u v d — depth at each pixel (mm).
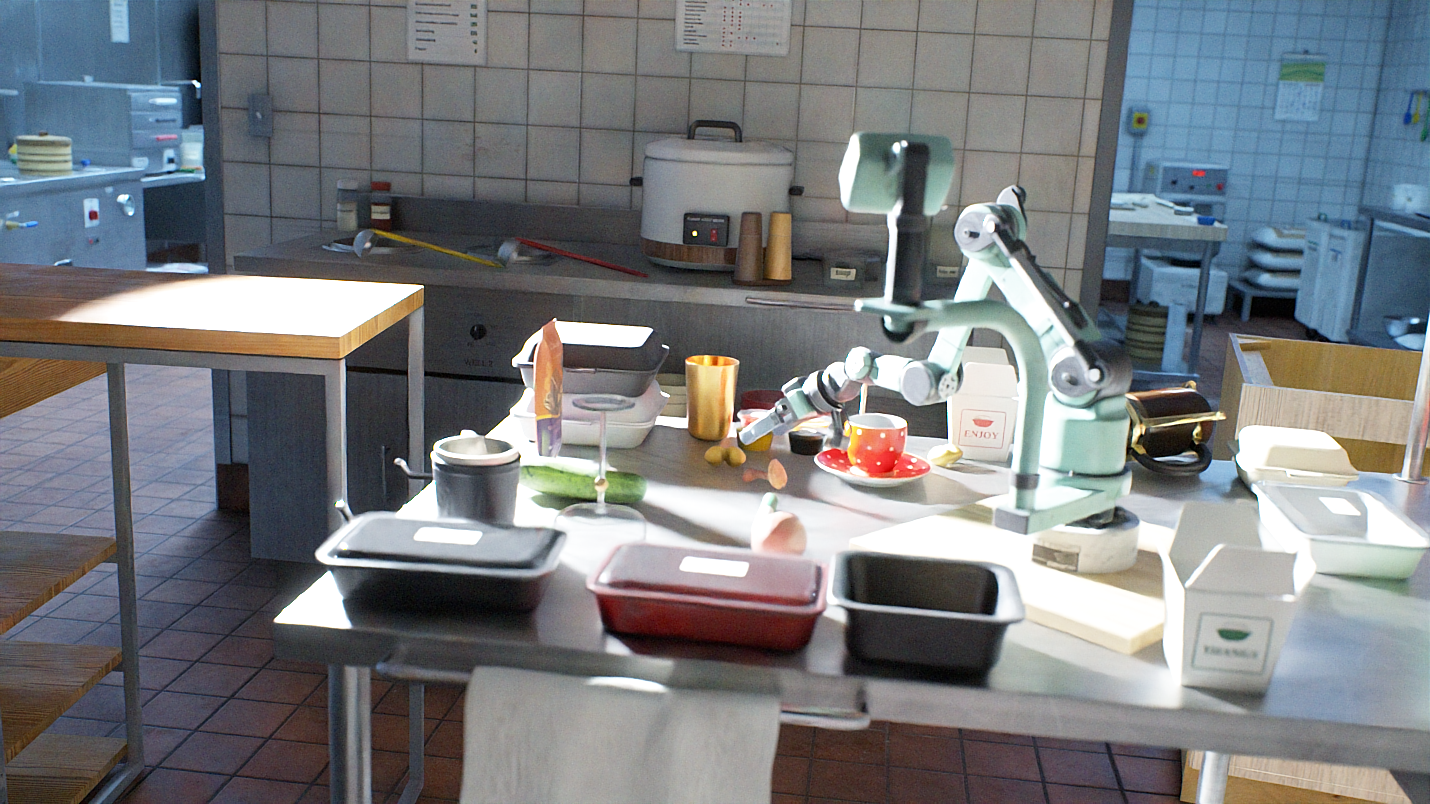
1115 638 1312
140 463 4693
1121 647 1308
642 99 3828
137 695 2656
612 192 3897
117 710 2937
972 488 1831
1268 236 9004
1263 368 2825
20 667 2536
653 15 3774
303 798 2627
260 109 3960
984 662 1229
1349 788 2589
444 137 3919
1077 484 1465
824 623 1346
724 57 3776
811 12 3722
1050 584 1431
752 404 3397
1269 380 2704
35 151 6078
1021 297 1522
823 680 1233
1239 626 1218
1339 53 9101
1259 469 1840
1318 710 1209
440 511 1518
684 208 3355
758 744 1191
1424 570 1596
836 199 3826
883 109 3756
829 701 1237
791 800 2713
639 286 3221
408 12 3848
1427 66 8324
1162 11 9174
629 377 1898
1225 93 9241
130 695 2648
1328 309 7893
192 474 4601
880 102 3753
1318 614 1439
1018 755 2946
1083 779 2857
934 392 1626
